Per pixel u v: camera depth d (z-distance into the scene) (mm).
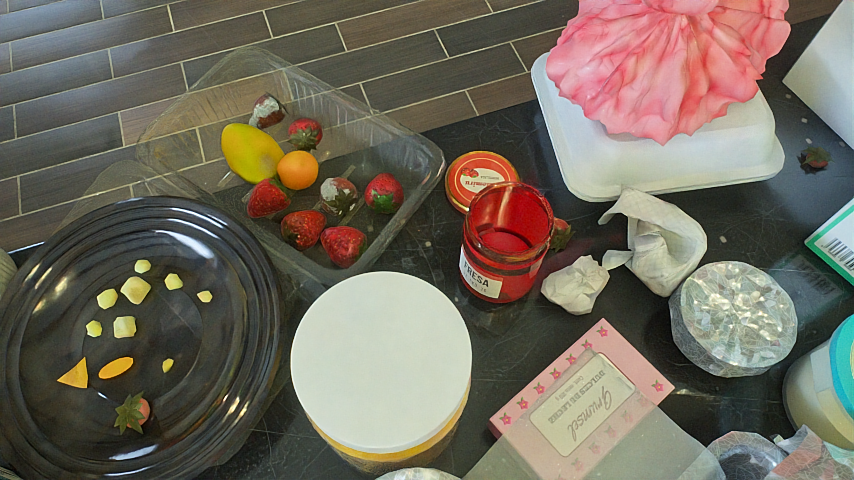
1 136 1736
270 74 1843
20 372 455
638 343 497
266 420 469
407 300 380
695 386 480
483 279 474
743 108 513
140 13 1964
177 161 1695
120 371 458
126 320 463
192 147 1717
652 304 512
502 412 436
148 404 450
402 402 351
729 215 552
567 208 556
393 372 359
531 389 444
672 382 482
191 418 441
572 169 529
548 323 505
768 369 487
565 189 566
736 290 469
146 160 1697
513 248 525
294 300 515
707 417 469
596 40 449
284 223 517
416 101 1794
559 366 452
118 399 455
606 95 452
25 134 1740
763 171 528
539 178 571
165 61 1868
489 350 494
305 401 351
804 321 505
